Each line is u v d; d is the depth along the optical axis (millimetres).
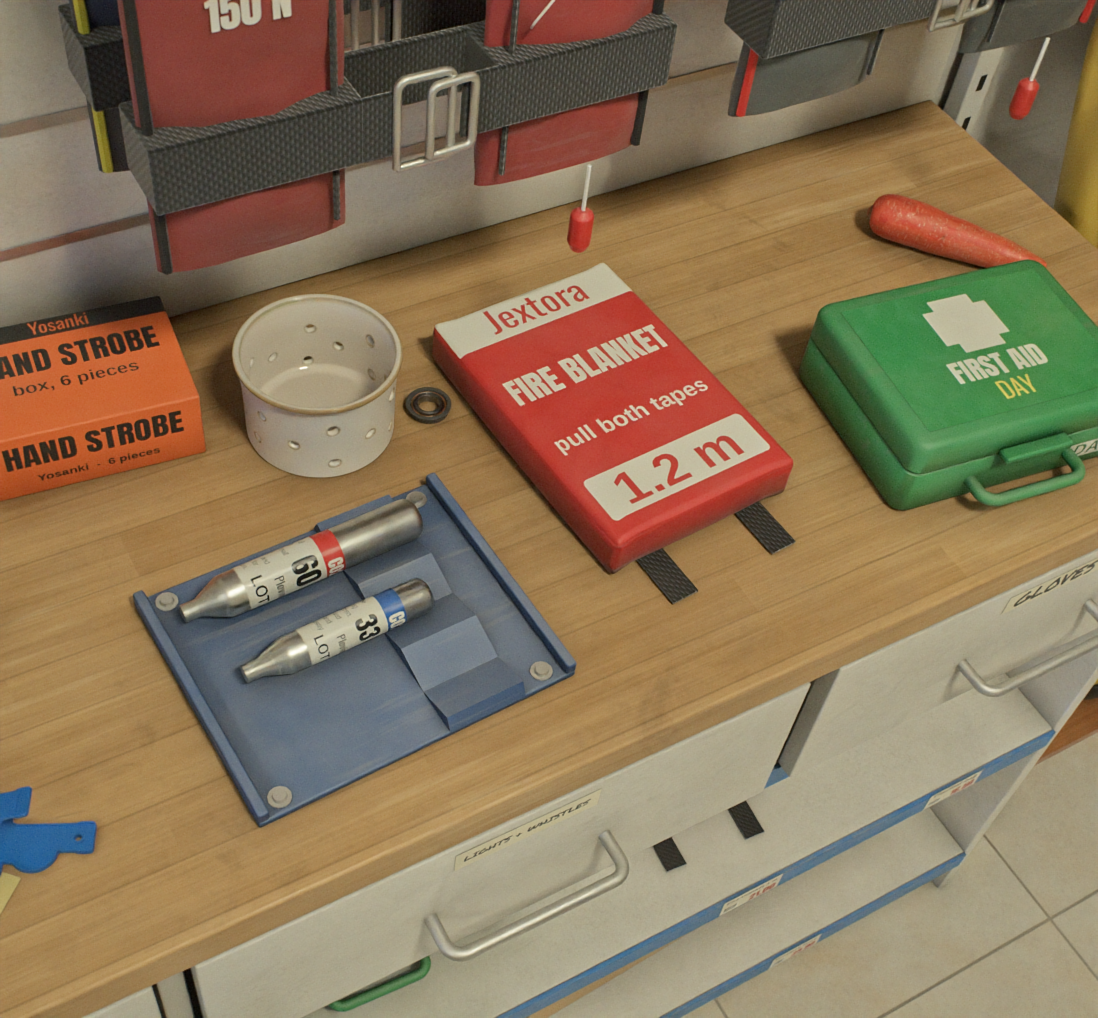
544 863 1036
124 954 830
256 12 763
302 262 1174
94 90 865
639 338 1129
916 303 1133
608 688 974
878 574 1058
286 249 1155
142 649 957
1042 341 1120
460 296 1197
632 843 1100
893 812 1496
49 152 983
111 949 831
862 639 1023
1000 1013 1803
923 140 1396
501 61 873
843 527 1082
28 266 1043
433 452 1088
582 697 967
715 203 1305
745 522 1071
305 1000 998
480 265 1223
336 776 906
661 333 1135
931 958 1839
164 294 1126
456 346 1105
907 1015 1789
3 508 1017
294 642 935
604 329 1131
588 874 1101
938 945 1851
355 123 845
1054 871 1933
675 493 1034
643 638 1002
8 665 939
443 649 965
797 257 1270
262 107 815
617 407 1081
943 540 1084
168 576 995
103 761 904
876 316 1119
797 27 974
